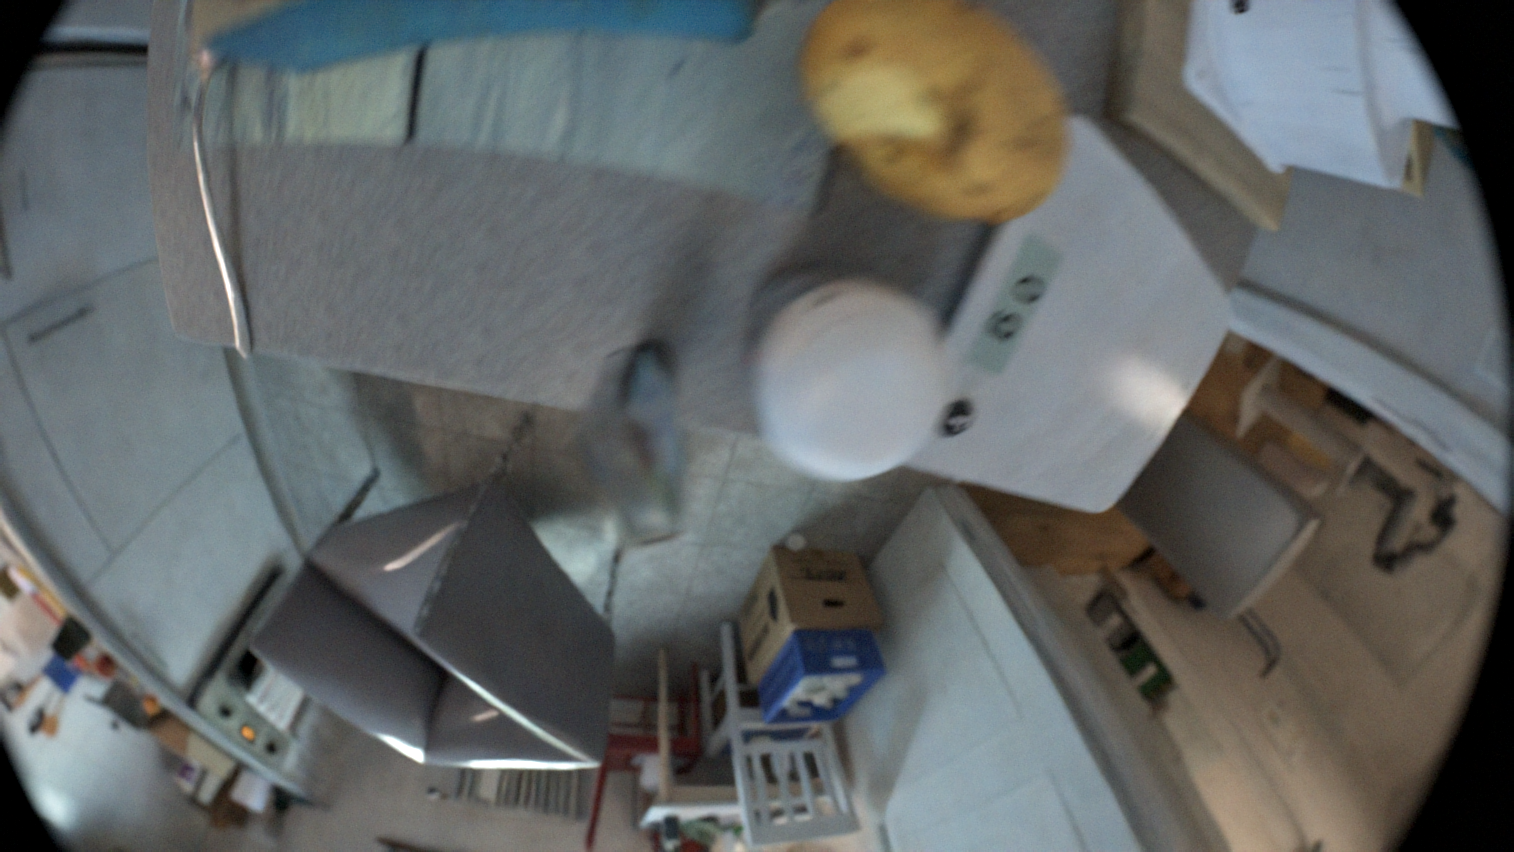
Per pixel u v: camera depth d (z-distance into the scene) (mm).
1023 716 826
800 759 1325
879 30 77
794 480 1388
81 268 280
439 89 103
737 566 1585
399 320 147
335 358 150
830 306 112
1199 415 1509
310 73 87
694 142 126
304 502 1242
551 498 1332
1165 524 1202
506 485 1288
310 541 1334
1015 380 172
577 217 139
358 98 97
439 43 91
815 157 132
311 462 1155
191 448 681
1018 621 962
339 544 851
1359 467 859
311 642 720
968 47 73
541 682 809
